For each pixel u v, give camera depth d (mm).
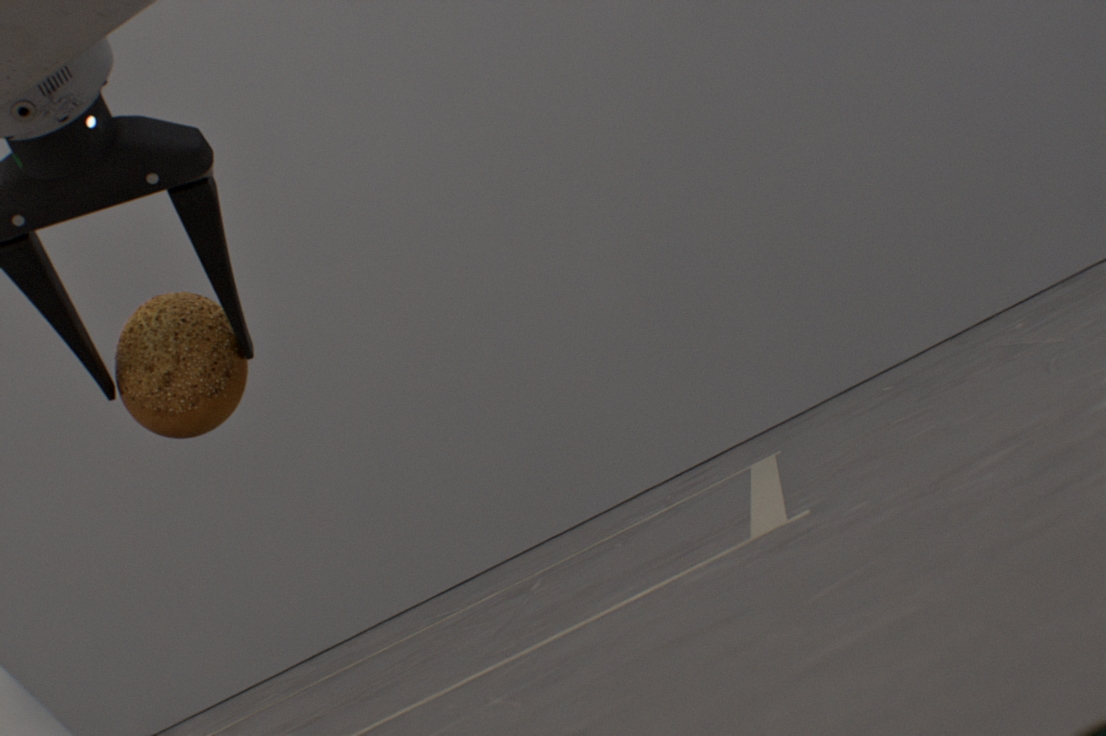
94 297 1638
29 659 1648
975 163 1587
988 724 339
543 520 1616
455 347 1618
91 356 1304
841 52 1592
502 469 1618
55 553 1644
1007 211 1586
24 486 1645
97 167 1217
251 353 1316
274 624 1633
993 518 562
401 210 1619
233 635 1635
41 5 980
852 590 563
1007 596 441
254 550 1633
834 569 623
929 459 797
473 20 1612
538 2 1608
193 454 1634
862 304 1595
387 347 1622
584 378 1612
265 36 1624
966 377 1115
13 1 970
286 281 1626
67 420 1641
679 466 1608
